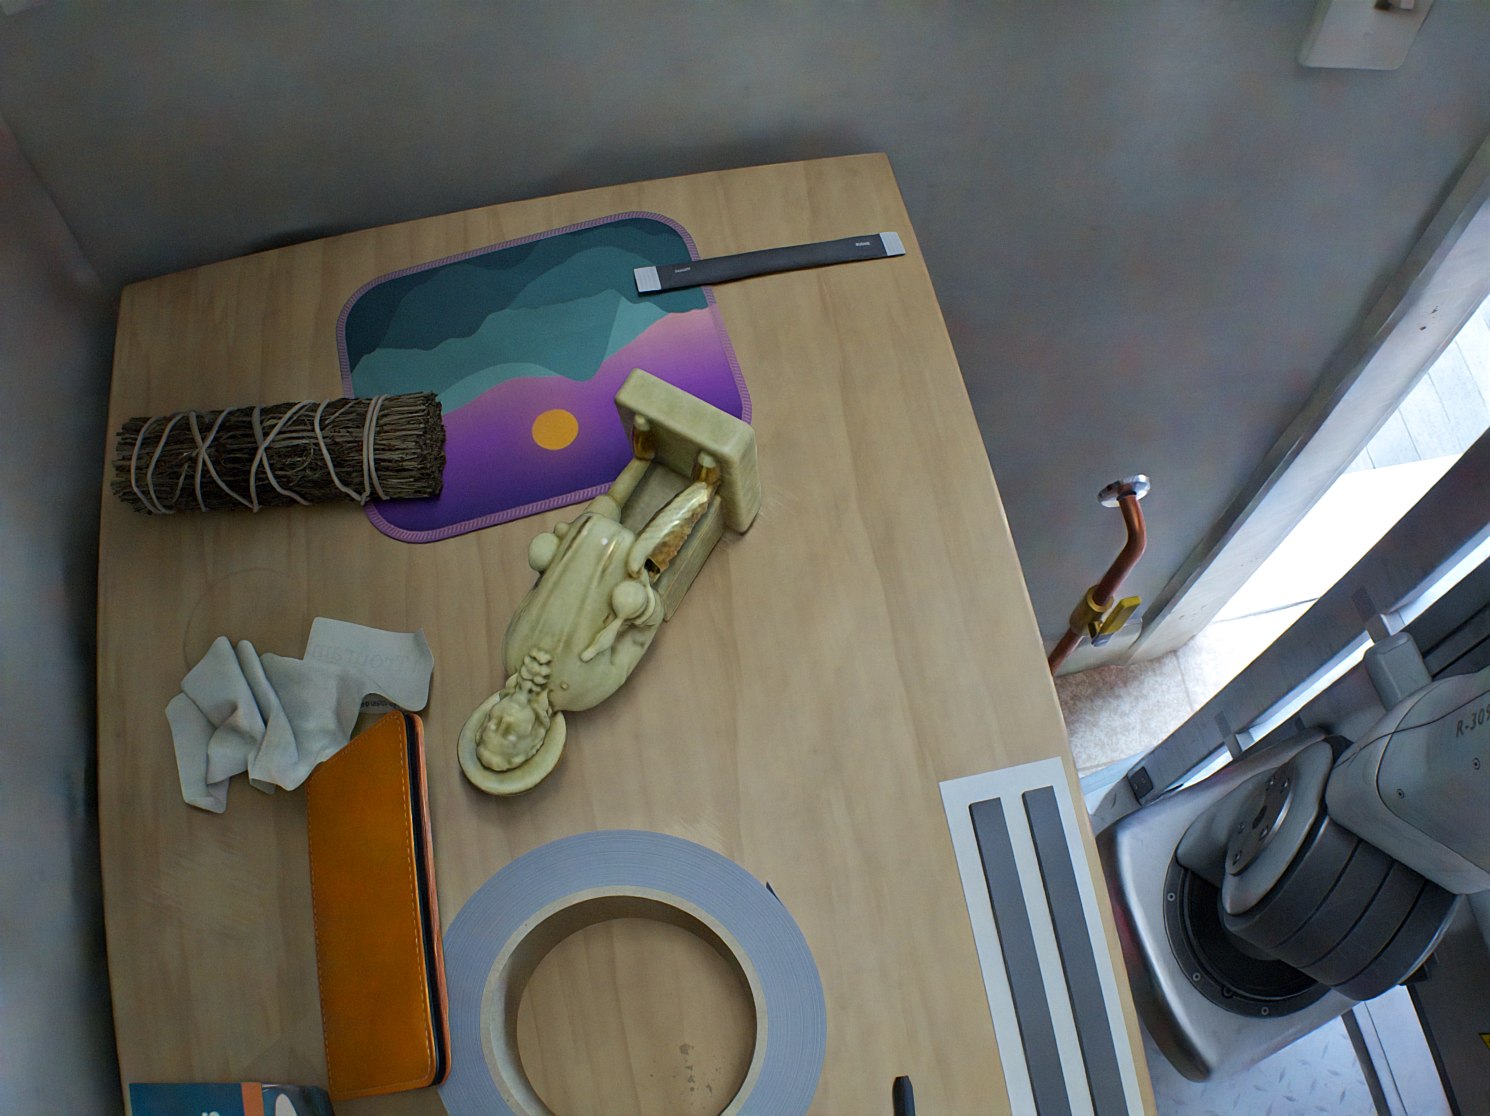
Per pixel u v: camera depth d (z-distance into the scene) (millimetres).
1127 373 790
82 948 392
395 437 419
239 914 383
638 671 423
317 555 439
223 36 408
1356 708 652
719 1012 376
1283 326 765
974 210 606
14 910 348
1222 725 956
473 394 465
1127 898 645
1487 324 1613
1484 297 770
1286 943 523
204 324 482
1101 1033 367
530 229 501
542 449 455
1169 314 729
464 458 453
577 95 486
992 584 438
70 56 391
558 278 488
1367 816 474
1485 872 441
